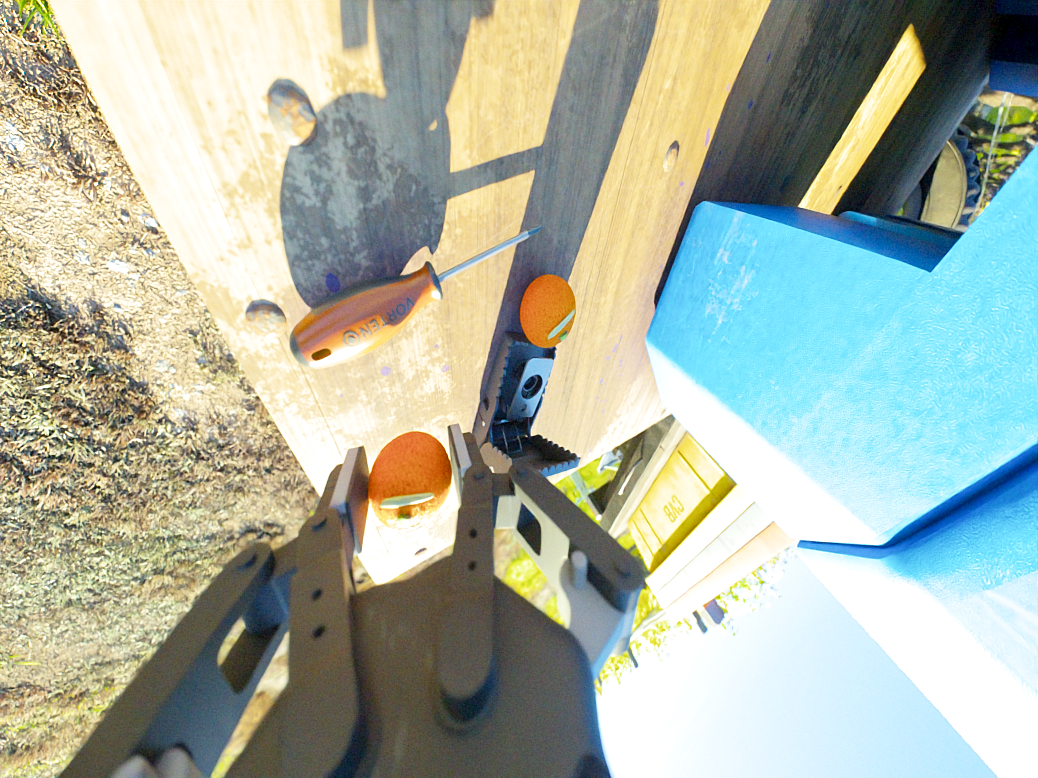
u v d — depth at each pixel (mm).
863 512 157
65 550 567
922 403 130
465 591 64
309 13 82
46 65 292
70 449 484
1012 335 104
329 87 93
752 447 218
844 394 156
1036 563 103
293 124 92
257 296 113
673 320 251
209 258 99
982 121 2340
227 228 97
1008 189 99
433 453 126
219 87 80
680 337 247
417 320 158
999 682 117
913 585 139
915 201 729
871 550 168
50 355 417
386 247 130
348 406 163
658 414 499
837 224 220
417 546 290
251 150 91
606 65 139
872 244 159
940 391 125
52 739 784
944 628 131
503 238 160
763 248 180
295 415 148
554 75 129
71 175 343
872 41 250
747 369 202
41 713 726
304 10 81
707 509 664
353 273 128
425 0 94
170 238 90
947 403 123
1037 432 103
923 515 138
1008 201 99
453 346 181
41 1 269
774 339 183
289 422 148
